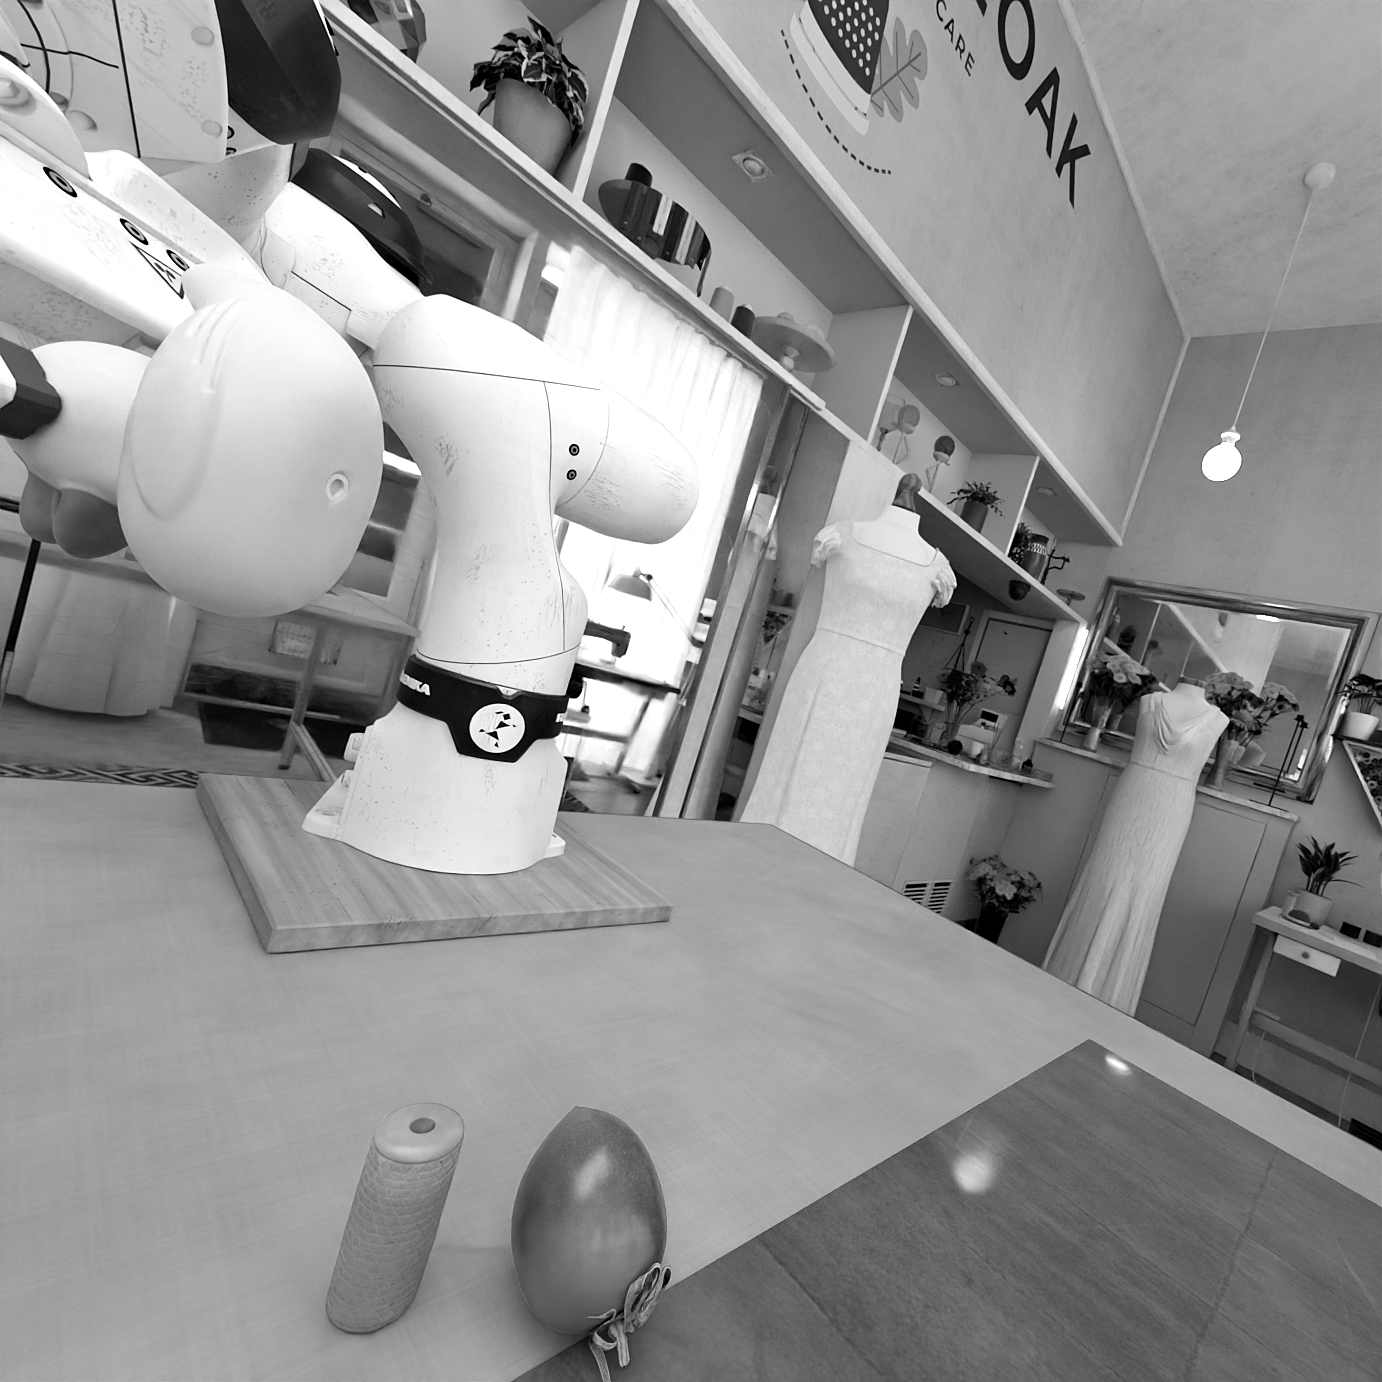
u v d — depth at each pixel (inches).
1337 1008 118.62
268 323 7.04
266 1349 7.83
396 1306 8.43
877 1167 14.10
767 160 70.30
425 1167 8.21
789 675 89.25
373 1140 8.29
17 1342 7.21
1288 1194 18.16
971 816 138.52
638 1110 13.59
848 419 90.74
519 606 19.78
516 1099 12.85
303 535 7.63
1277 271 125.56
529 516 19.12
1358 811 120.91
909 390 110.92
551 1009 16.00
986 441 120.92
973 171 87.76
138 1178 9.25
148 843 17.58
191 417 6.61
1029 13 87.45
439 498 18.94
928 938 29.81
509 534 19.12
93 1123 9.81
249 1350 7.77
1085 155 104.61
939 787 125.86
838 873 35.63
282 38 11.53
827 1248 11.68
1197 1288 13.56
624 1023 16.37
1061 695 155.30
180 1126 10.19
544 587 20.04
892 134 76.71
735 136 68.42
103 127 9.69
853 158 73.72
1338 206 109.02
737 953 22.20
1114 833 117.22
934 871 133.21
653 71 63.64
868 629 75.87
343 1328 8.20
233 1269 8.53
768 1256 11.15
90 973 12.60
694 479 23.70
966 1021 22.60
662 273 61.98
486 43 59.70
